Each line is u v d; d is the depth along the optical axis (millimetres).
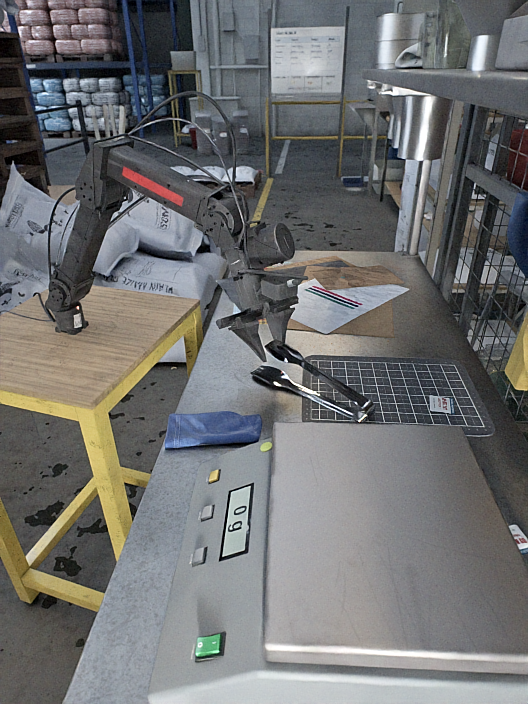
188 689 387
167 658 419
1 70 2904
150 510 613
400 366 891
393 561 416
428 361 905
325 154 8428
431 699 371
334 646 357
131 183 813
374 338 991
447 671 368
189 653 412
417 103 856
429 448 538
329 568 411
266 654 363
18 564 1298
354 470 511
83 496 1563
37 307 1196
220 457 622
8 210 2809
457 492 482
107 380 909
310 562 417
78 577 1464
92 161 802
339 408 782
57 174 7197
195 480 657
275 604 385
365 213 5019
